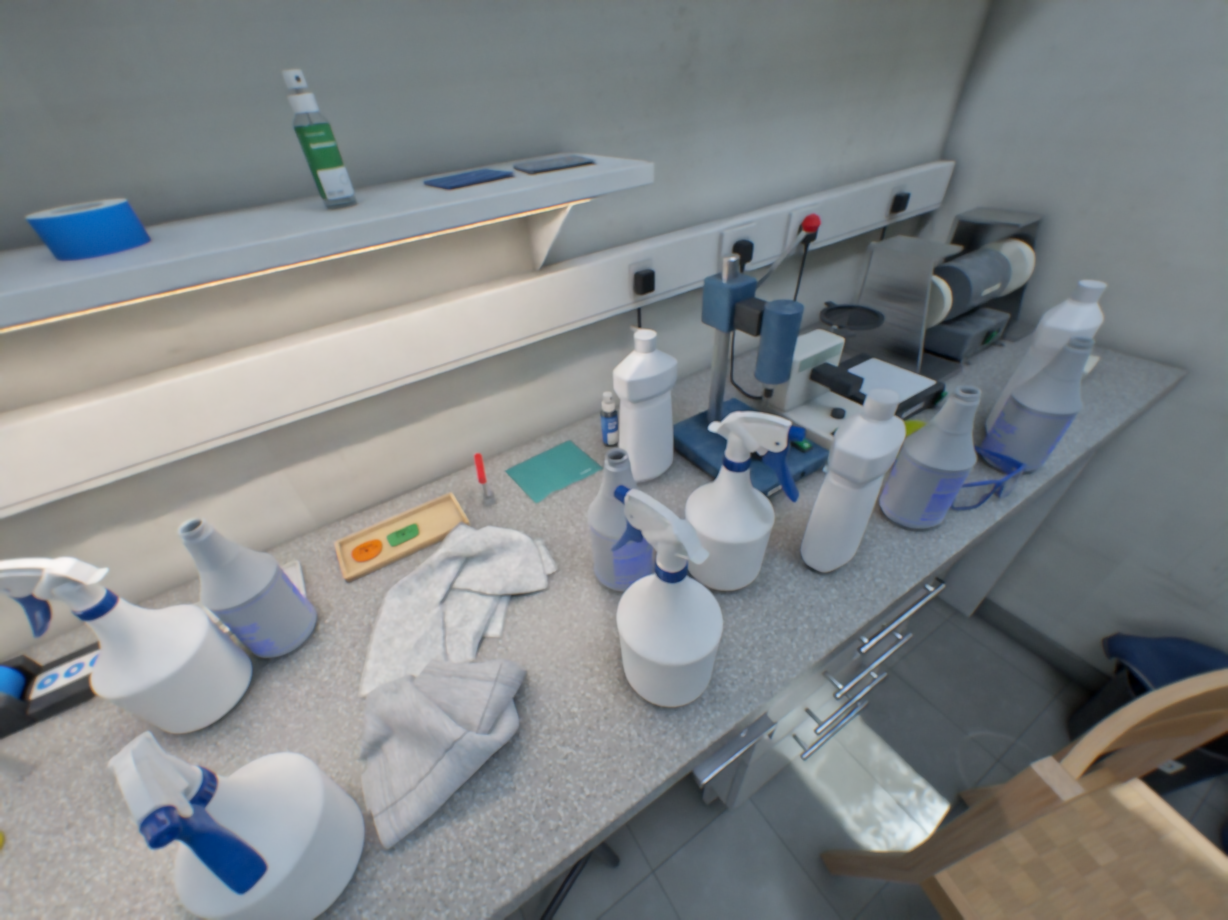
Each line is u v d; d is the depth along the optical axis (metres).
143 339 0.571
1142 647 1.120
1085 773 0.881
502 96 0.632
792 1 0.772
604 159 0.608
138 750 0.301
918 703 1.369
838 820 1.178
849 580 0.646
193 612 0.548
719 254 0.900
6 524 0.594
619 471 0.548
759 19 0.759
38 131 0.453
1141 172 0.916
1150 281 0.961
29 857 0.481
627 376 0.693
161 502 0.672
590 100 0.691
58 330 0.529
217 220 0.507
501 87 0.627
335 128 0.562
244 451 0.694
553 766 0.503
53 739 0.572
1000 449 0.764
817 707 0.958
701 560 0.403
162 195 0.517
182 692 0.516
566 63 0.651
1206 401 0.960
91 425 0.548
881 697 1.390
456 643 0.618
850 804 1.201
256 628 0.581
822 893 1.079
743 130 0.848
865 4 0.844
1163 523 1.088
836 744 1.306
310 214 0.487
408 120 0.594
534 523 0.780
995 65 1.029
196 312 0.583
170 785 0.297
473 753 0.479
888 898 1.064
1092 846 0.767
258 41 0.496
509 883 0.433
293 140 0.549
